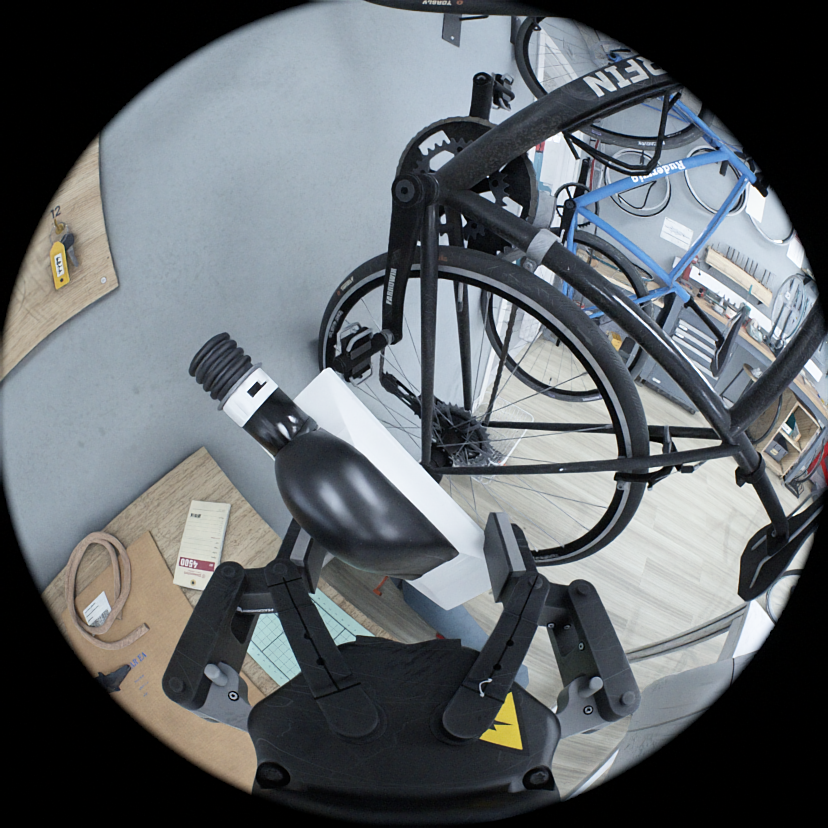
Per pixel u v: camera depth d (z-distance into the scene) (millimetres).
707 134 321
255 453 640
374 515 103
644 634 915
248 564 356
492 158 247
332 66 291
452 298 1052
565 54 701
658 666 772
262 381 105
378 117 437
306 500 98
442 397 1404
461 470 473
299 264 515
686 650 783
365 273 446
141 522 360
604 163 215
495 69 539
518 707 54
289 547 110
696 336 1734
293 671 262
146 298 312
